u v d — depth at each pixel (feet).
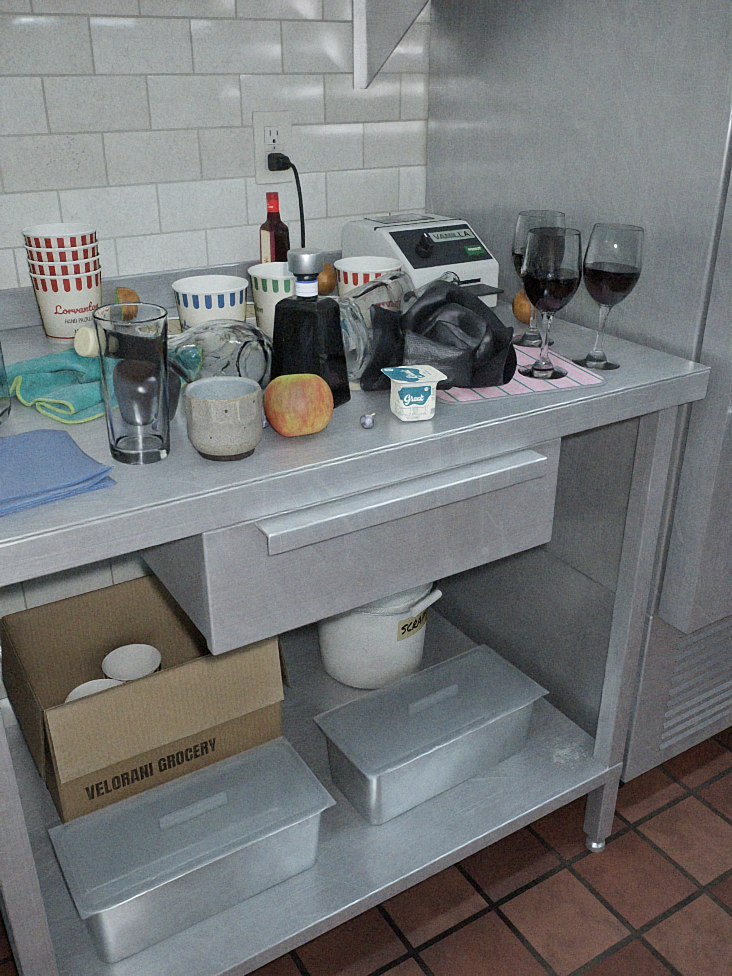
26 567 2.555
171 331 4.287
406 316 3.619
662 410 3.995
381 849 4.383
